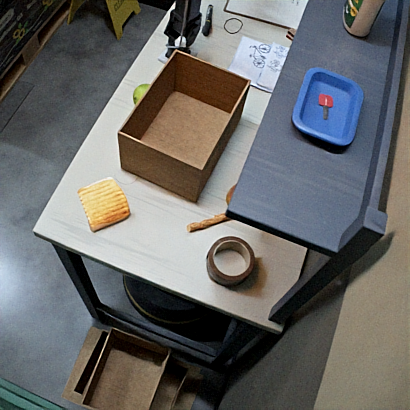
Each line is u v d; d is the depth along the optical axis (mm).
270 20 1375
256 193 634
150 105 1083
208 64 1075
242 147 1161
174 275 999
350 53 779
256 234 1063
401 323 431
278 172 653
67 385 1648
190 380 1698
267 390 916
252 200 629
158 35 1300
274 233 627
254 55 1295
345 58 771
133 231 1032
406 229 514
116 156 1110
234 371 1556
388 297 492
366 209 542
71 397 1630
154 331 1598
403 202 556
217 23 1348
